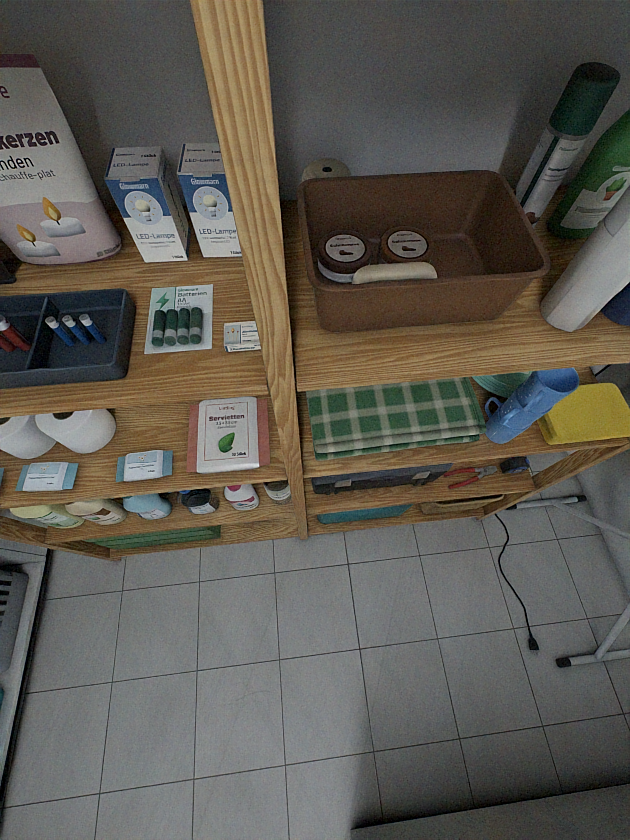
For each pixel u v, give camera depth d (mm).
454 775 1220
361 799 1191
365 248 508
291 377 430
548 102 522
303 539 1530
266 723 1272
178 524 1093
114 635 1380
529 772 1227
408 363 463
